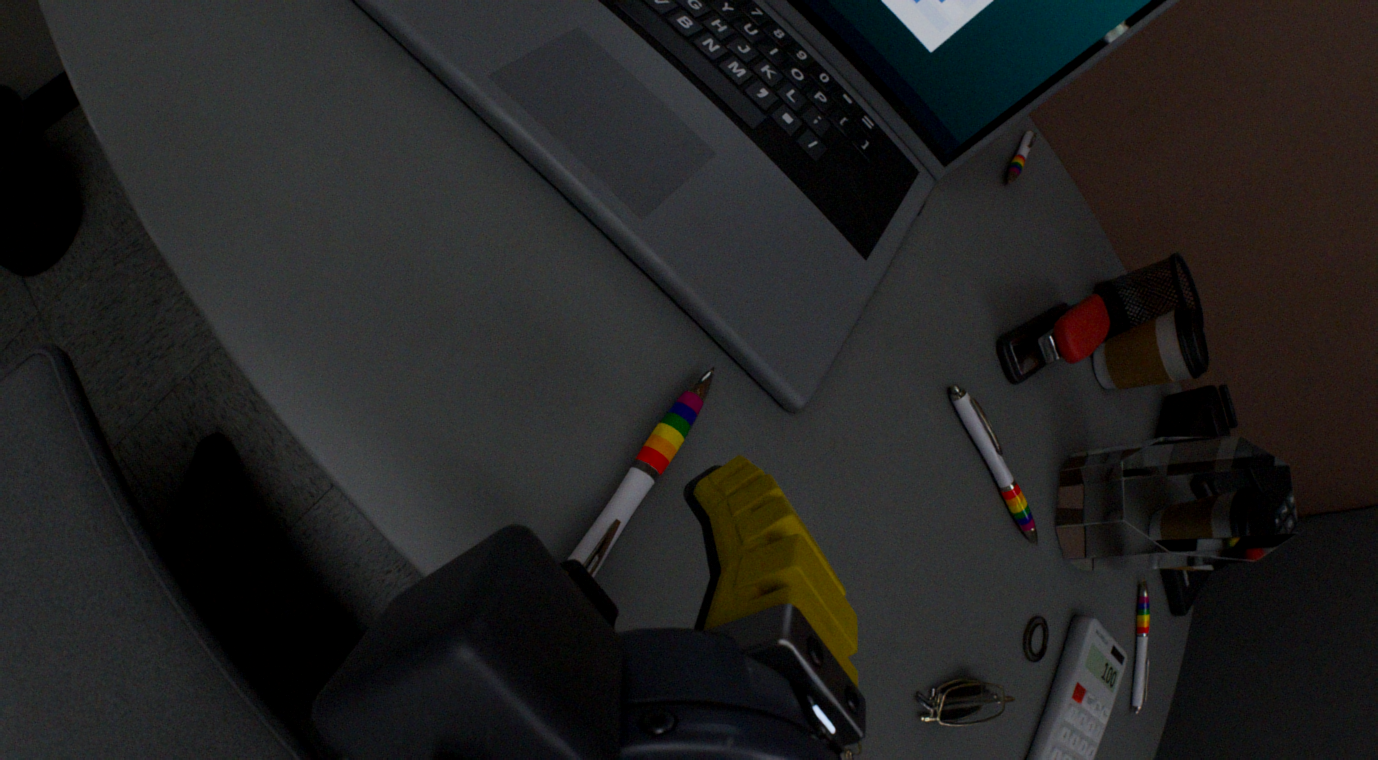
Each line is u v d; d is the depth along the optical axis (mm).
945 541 301
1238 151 389
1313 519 509
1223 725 438
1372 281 329
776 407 269
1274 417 510
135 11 160
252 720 313
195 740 276
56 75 532
